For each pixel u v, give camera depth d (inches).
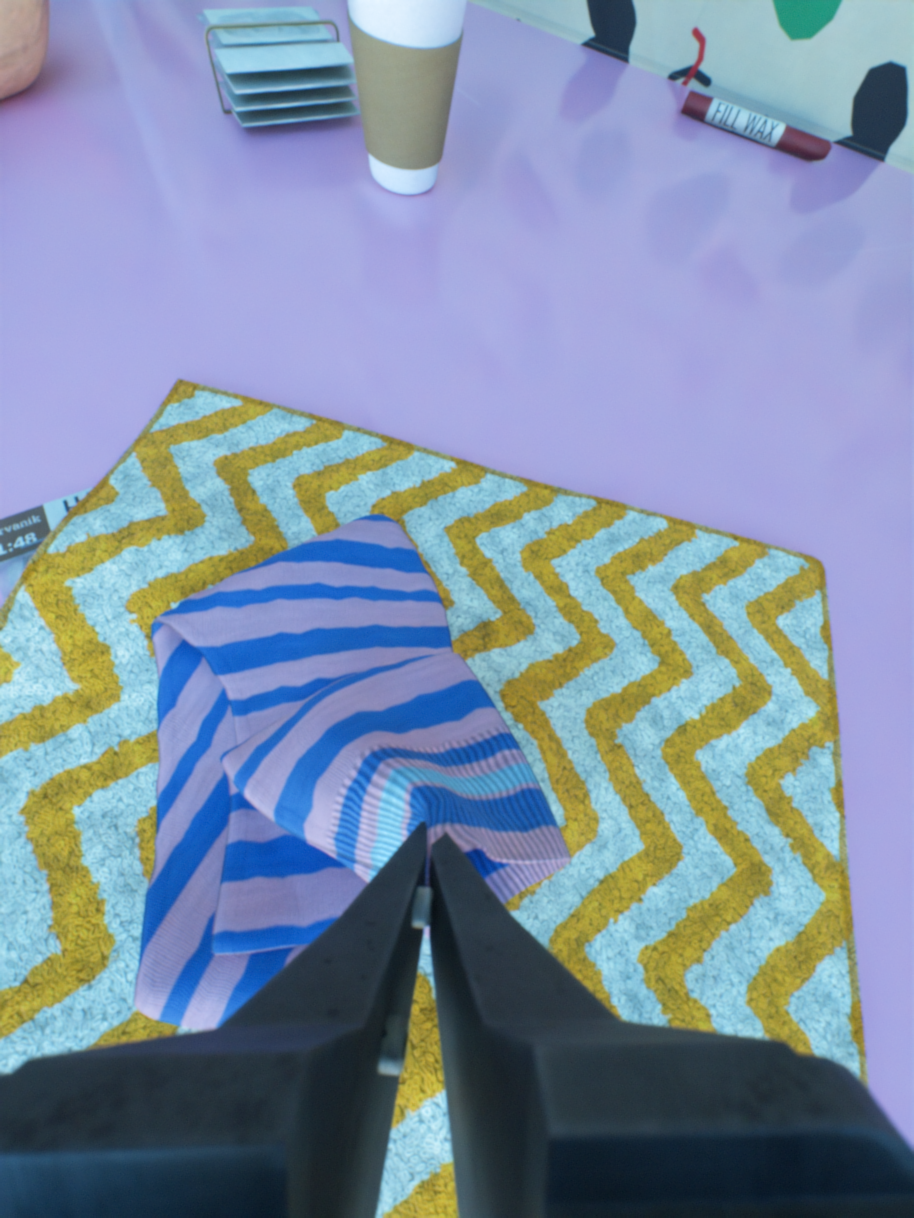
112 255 10.57
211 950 5.34
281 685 6.82
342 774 4.96
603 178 14.41
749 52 16.39
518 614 8.08
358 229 12.00
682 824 7.19
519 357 10.94
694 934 6.65
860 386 12.09
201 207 11.57
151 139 12.36
